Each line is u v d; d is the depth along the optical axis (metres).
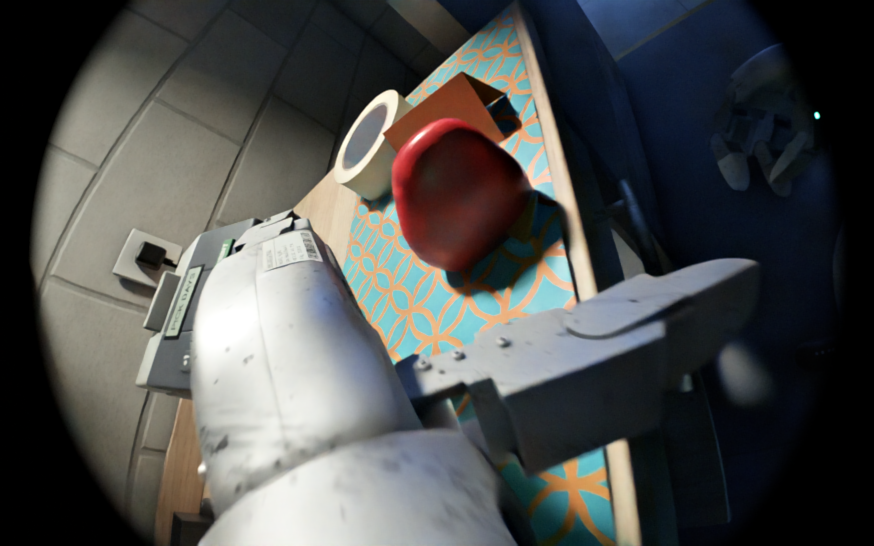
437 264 0.223
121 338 0.467
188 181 0.621
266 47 0.874
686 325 0.075
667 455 0.642
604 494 0.126
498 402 0.072
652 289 0.079
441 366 0.077
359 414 0.053
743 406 0.723
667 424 0.665
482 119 0.250
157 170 0.584
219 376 0.058
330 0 1.158
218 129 0.701
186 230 0.591
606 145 0.756
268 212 0.723
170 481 0.432
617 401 0.070
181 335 0.307
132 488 0.404
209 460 0.051
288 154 0.812
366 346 0.066
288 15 0.980
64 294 0.425
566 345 0.072
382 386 0.059
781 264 0.762
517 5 0.321
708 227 0.925
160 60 0.646
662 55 1.229
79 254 0.456
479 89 0.260
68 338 0.412
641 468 0.134
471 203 0.189
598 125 0.756
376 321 0.287
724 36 1.056
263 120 0.792
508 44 0.302
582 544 0.124
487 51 0.324
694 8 1.182
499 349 0.076
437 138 0.171
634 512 0.119
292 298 0.070
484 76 0.310
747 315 0.086
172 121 0.632
